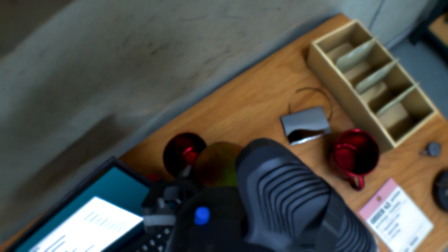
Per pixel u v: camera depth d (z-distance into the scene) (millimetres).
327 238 96
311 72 578
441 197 423
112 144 556
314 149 523
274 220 107
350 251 110
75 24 281
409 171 474
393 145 417
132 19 330
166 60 443
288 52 603
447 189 423
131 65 402
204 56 497
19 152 385
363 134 443
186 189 223
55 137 420
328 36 507
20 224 574
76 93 374
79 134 457
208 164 271
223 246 105
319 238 94
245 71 641
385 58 487
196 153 554
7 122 322
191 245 111
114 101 447
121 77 410
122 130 537
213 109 585
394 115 508
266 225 108
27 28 243
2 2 201
